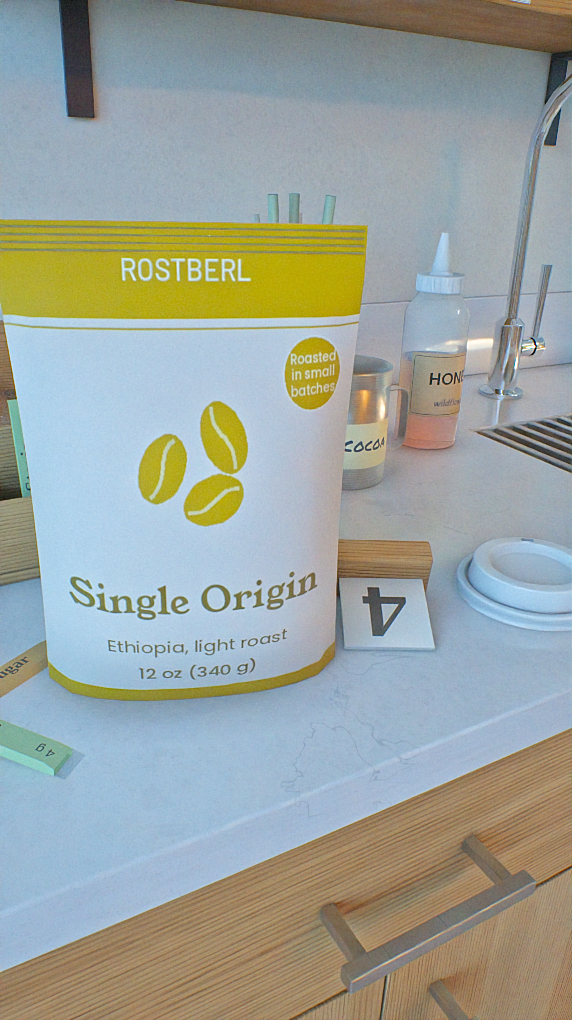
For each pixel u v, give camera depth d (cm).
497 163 91.9
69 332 31.1
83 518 31.8
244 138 76.0
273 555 33.3
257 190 78.6
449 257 67.8
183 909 34.0
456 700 38.2
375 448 62.2
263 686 38.2
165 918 33.7
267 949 38.2
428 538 55.1
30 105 65.8
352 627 42.8
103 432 31.0
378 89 81.0
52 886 27.6
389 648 42.0
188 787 32.3
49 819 30.5
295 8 69.7
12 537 46.3
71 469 31.4
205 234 31.5
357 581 45.5
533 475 67.3
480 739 36.9
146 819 30.6
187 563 32.3
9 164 66.7
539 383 97.5
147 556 31.9
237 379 31.7
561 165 96.8
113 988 33.7
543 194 97.2
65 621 35.0
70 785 32.2
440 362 69.1
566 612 44.9
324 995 42.5
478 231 94.3
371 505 60.2
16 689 38.0
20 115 65.7
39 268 31.0
